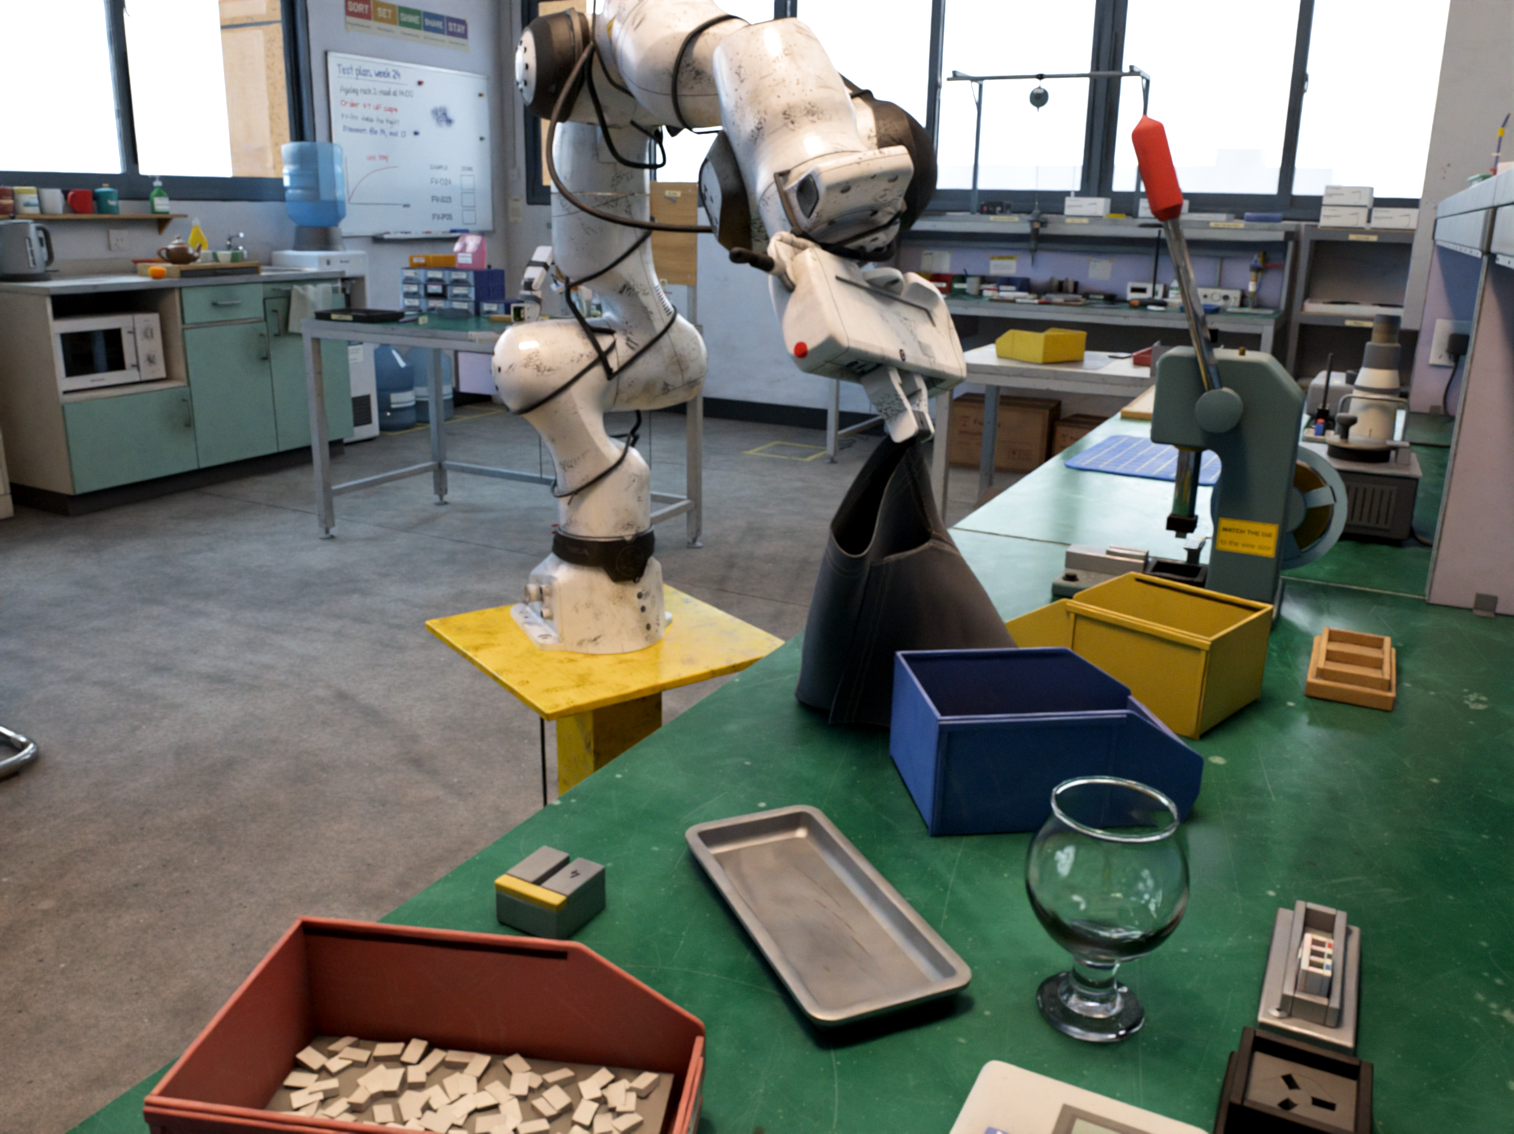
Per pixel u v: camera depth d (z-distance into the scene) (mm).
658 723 1468
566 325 1305
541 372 1278
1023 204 5499
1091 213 5139
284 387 4996
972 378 3359
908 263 5775
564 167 1256
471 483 4913
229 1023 406
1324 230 4523
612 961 558
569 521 1368
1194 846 669
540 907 569
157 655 2985
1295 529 1111
